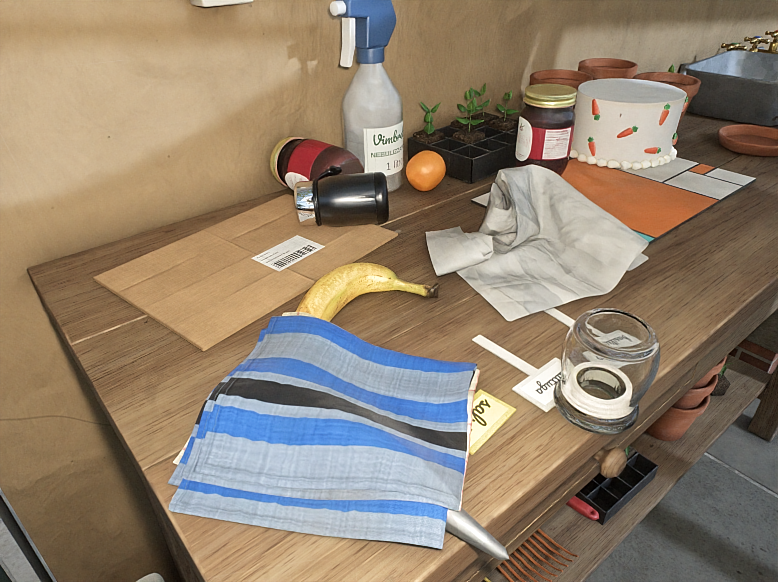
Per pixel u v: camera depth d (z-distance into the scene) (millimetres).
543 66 1159
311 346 486
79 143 671
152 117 712
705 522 1323
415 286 603
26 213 666
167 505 395
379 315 581
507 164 908
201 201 800
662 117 856
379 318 577
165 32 681
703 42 1555
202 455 415
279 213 781
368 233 726
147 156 727
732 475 1433
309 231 734
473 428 446
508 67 1092
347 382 471
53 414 790
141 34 666
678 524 1320
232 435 421
